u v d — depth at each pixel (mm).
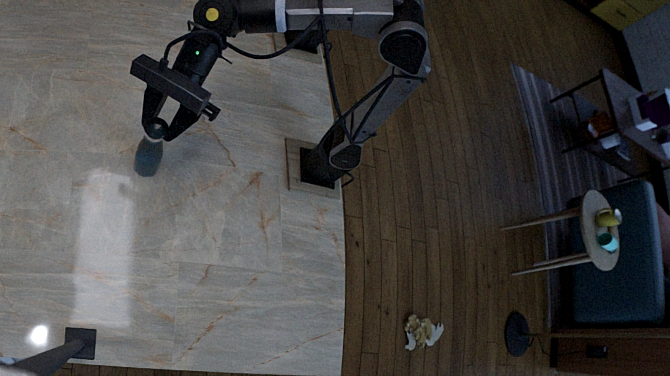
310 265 693
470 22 1543
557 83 1538
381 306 1458
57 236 693
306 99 708
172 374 1443
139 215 695
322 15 318
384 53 319
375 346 1451
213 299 689
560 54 1553
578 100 1358
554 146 1506
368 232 1471
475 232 1478
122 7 715
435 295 1463
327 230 696
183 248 693
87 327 686
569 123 1518
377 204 1477
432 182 1486
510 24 1553
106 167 698
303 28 356
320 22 328
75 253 691
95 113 703
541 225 1486
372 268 1465
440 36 1530
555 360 1414
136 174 698
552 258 1472
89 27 712
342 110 1495
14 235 692
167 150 700
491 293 1465
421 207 1479
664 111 959
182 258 692
